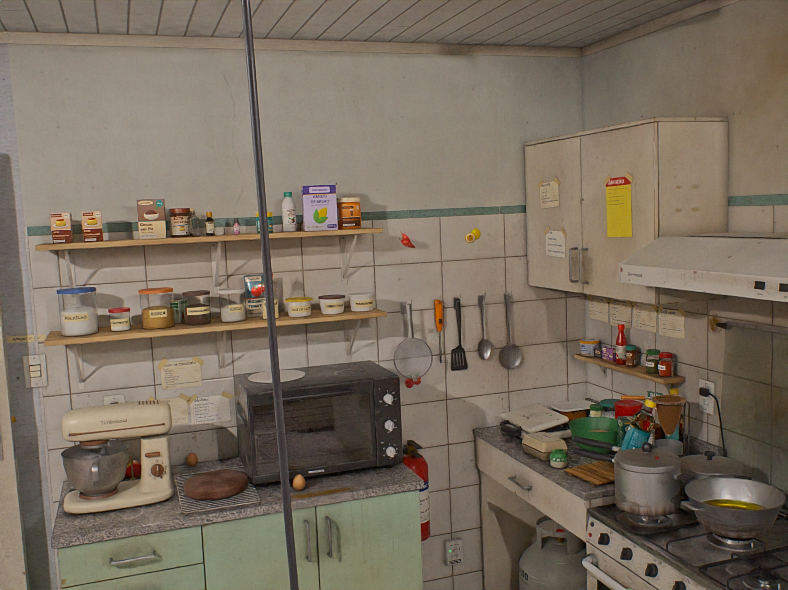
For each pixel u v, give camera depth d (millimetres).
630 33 3157
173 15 2646
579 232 3075
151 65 2928
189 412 3088
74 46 2839
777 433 2598
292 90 3104
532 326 3545
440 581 3511
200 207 3031
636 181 2714
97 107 2882
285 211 2988
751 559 2225
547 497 2901
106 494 2643
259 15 2695
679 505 2486
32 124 2817
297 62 3101
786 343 2534
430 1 2609
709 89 2772
